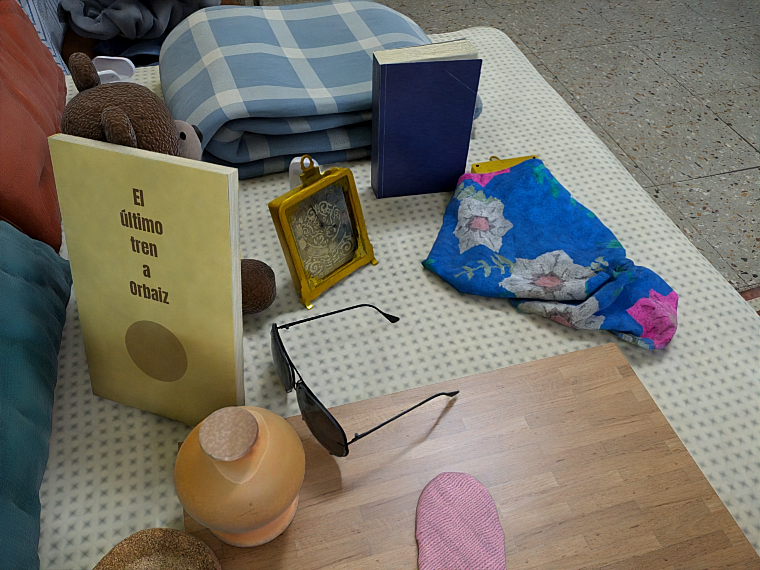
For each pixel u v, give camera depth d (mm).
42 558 488
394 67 665
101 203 478
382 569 485
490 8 2570
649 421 578
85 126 489
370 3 978
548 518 515
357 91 799
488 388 599
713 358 632
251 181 809
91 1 1257
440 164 769
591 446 560
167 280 491
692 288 695
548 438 564
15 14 790
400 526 508
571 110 957
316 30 919
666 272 711
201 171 435
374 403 585
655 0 2656
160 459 546
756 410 591
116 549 480
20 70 729
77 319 649
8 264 557
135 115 498
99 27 1211
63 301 630
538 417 579
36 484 485
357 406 583
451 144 750
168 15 1230
